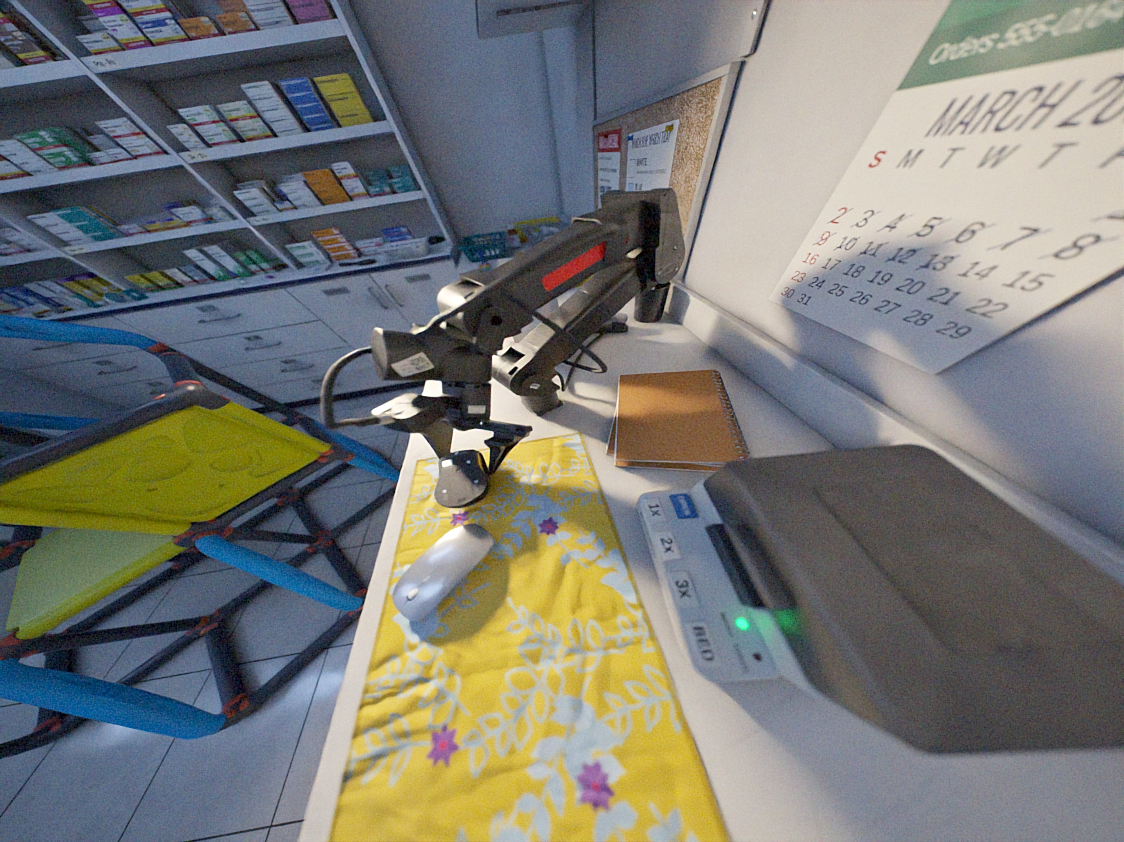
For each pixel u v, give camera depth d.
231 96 0.959
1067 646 0.115
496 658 0.225
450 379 0.273
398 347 0.228
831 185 0.273
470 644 0.234
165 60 0.784
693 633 0.192
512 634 0.235
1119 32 0.135
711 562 0.224
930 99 0.196
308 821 0.178
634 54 0.506
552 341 0.327
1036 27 0.154
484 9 0.559
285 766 0.725
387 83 0.991
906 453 0.187
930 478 0.173
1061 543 0.141
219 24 0.843
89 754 0.785
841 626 0.128
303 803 0.677
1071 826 0.148
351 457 1.019
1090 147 0.150
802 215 0.307
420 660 0.230
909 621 0.126
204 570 1.148
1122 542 0.177
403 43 0.925
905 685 0.113
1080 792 0.155
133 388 1.542
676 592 0.211
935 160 0.202
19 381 1.487
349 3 0.848
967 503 0.160
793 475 0.184
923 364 0.242
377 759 0.193
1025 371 0.194
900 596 0.133
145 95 0.894
